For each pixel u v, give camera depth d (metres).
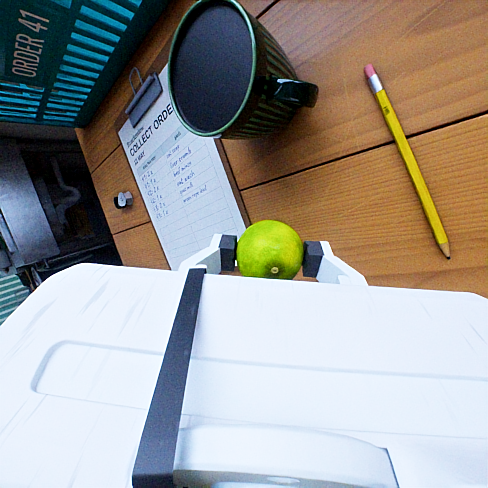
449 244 0.177
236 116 0.150
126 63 0.332
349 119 0.192
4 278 4.857
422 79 0.157
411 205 0.185
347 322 0.078
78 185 2.038
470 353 0.069
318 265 0.129
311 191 0.232
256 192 0.271
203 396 0.060
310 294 0.088
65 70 0.310
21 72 0.287
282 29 0.199
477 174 0.155
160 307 0.081
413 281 0.201
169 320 0.076
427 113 0.161
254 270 0.120
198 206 0.332
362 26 0.167
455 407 0.058
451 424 0.055
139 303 0.082
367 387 0.063
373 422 0.055
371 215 0.205
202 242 0.351
